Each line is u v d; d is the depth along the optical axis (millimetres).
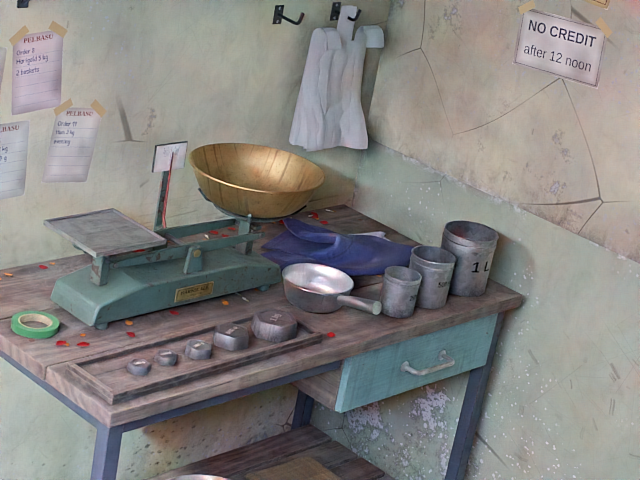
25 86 2604
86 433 3061
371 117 3300
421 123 3200
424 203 3229
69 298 2553
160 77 2822
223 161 2833
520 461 3151
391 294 2785
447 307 2887
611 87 2850
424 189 3223
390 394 2832
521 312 3087
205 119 2950
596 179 2906
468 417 3101
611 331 2936
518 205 3050
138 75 2781
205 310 2686
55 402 2962
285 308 2753
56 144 2704
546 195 2997
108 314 2529
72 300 2548
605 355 2955
